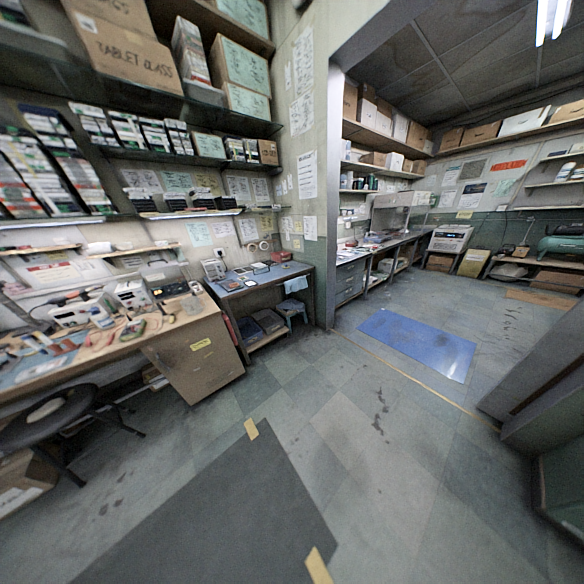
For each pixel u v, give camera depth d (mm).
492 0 1084
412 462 833
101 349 726
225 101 971
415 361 1366
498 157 2384
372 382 1226
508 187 2416
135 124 802
